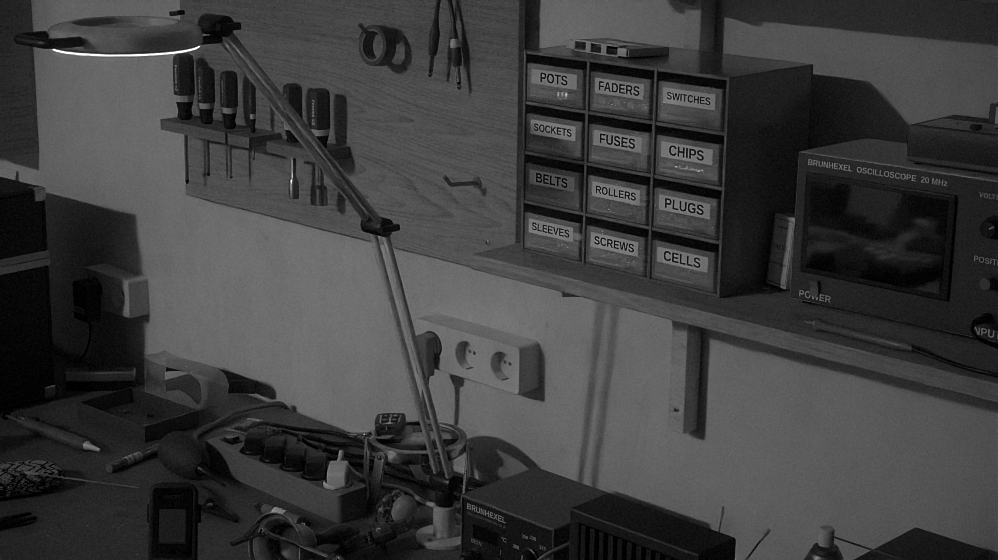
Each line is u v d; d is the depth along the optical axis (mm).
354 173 2422
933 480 1884
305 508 2256
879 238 1670
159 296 2865
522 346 2248
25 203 2724
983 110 1767
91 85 2898
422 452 2204
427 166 2315
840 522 1980
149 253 2864
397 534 2124
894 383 1898
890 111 1843
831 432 1967
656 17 2040
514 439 2332
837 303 1718
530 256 1938
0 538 2154
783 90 1788
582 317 2206
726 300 1768
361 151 2404
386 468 2405
